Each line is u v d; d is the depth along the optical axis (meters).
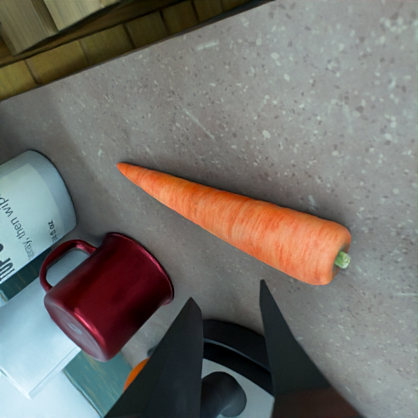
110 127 0.250
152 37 0.596
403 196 0.158
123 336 0.301
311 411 0.088
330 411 0.086
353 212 0.178
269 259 0.184
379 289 0.196
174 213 0.266
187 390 0.146
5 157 0.385
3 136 0.358
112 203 0.310
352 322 0.224
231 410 0.246
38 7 0.302
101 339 0.284
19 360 0.336
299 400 0.097
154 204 0.274
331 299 0.223
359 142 0.156
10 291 0.436
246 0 0.780
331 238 0.167
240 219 0.190
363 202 0.171
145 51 0.194
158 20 0.604
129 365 0.578
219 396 0.219
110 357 0.300
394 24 0.125
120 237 0.332
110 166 0.279
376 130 0.149
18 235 0.314
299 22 0.142
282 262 0.178
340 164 0.167
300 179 0.184
